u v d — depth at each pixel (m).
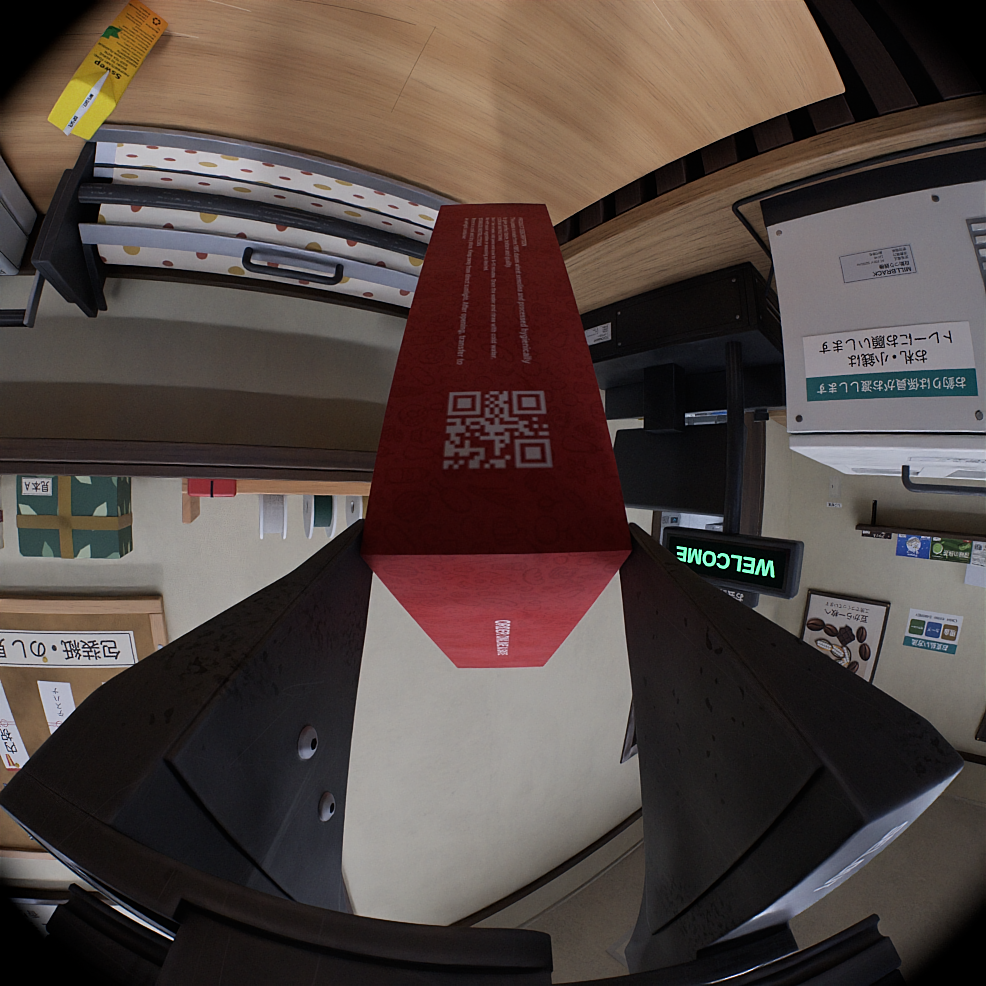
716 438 0.577
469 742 0.743
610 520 0.090
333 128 0.283
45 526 0.251
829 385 0.269
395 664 0.644
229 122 0.240
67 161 0.193
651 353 0.562
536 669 0.839
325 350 0.550
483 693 0.757
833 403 0.268
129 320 0.373
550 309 0.133
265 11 0.135
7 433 0.278
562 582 0.103
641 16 0.157
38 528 0.246
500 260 0.154
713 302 0.461
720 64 0.184
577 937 0.848
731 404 0.472
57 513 0.259
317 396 0.549
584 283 0.548
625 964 0.714
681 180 0.333
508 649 0.195
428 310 0.133
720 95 0.217
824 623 1.736
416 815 0.672
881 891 0.667
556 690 0.882
